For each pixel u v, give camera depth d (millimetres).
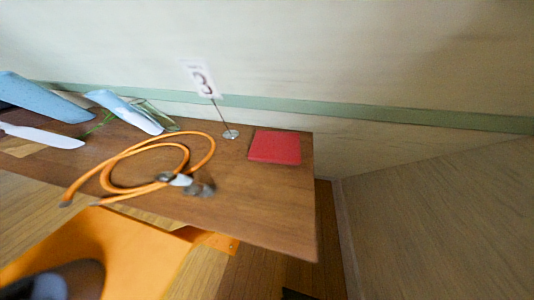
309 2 161
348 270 638
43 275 160
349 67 223
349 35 183
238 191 261
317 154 618
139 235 222
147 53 281
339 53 206
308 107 318
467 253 313
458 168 369
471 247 310
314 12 169
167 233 225
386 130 355
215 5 182
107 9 216
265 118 422
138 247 210
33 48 339
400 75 218
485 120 252
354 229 688
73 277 164
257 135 354
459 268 319
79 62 353
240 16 188
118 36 257
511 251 262
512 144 294
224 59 257
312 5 163
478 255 298
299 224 215
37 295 148
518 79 190
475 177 334
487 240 292
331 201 937
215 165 313
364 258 583
